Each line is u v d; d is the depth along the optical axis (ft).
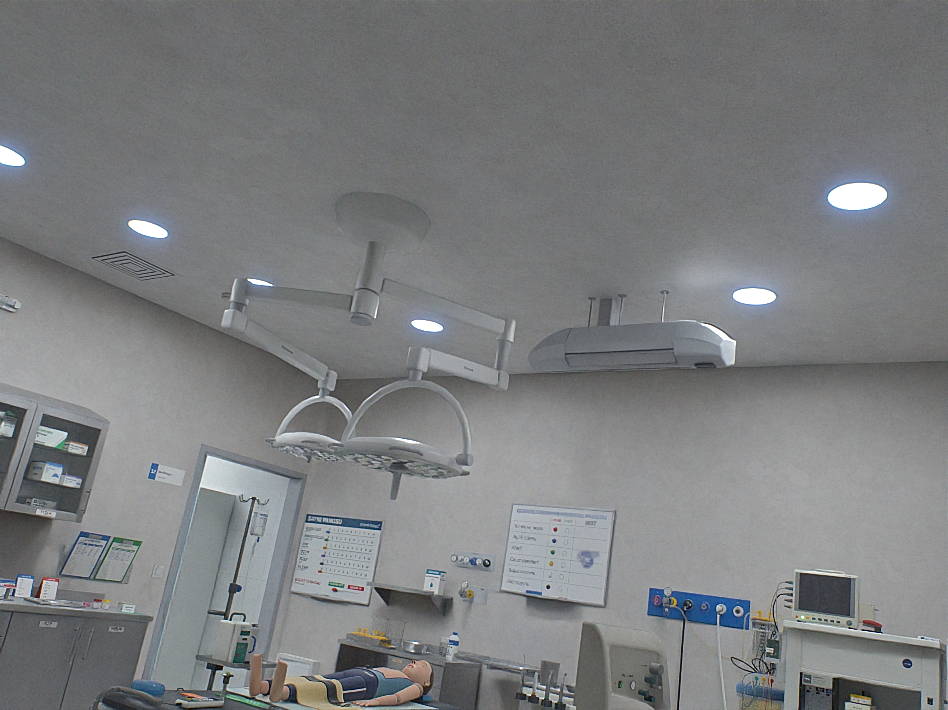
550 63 9.071
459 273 15.334
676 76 8.951
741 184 10.849
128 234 16.044
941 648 12.282
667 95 9.292
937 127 9.096
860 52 8.165
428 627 20.281
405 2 8.490
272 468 23.009
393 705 12.345
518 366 20.624
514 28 8.614
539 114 10.033
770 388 17.476
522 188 11.864
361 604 21.668
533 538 19.417
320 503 23.686
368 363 22.606
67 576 18.166
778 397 17.318
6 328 17.335
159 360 20.270
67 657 16.149
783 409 17.178
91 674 16.574
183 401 20.780
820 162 10.087
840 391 16.656
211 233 15.335
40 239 17.100
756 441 17.273
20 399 16.469
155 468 20.047
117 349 19.372
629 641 12.420
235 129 11.517
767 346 16.516
